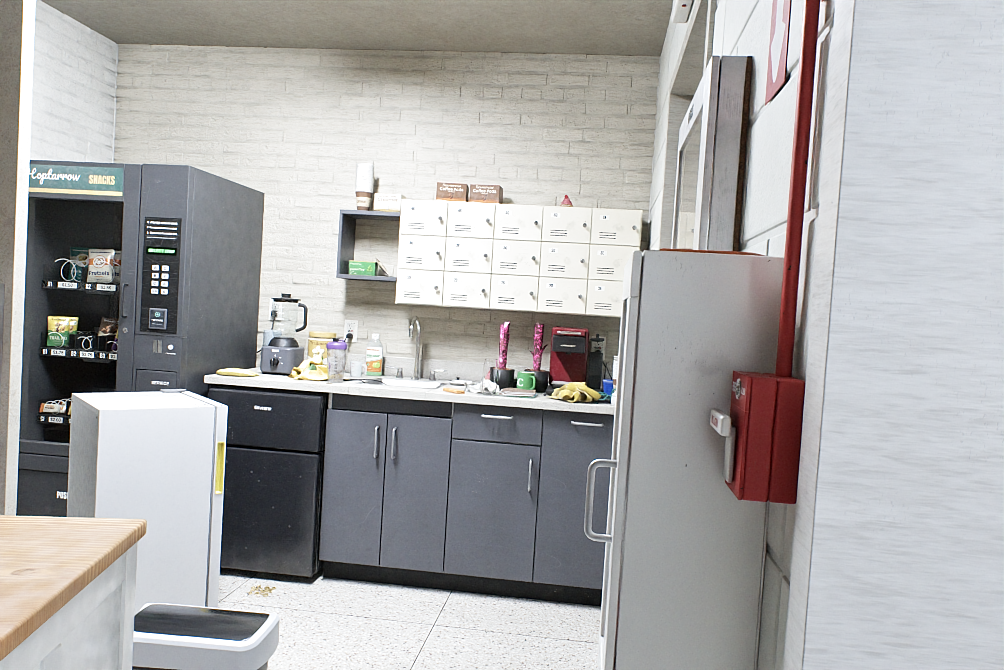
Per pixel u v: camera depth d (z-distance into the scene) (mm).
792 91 991
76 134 3922
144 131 4194
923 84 711
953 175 710
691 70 2618
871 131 718
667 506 979
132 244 3378
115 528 1251
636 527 984
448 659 2840
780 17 1079
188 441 2910
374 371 3984
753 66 1282
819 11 861
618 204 3900
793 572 791
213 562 3002
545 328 3969
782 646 861
